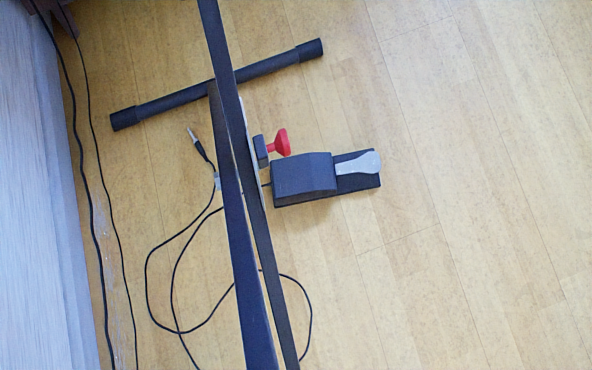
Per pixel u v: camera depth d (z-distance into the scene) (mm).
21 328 771
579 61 1153
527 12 1192
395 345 1005
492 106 1132
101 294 1054
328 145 1123
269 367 378
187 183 1112
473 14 1196
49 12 1236
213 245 1072
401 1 1213
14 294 774
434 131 1122
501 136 1113
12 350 730
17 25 1048
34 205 922
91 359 979
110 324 1037
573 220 1057
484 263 1041
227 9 1226
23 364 751
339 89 1158
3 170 834
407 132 1124
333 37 1194
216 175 709
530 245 1047
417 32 1189
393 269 1044
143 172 1122
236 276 487
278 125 1140
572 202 1067
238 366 1005
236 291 468
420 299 1026
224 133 828
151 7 1236
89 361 967
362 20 1204
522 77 1148
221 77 651
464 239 1055
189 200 1101
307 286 1042
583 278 1025
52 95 1115
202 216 1090
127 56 1202
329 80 1165
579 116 1118
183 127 1148
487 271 1036
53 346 864
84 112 1167
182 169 1121
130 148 1139
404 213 1075
